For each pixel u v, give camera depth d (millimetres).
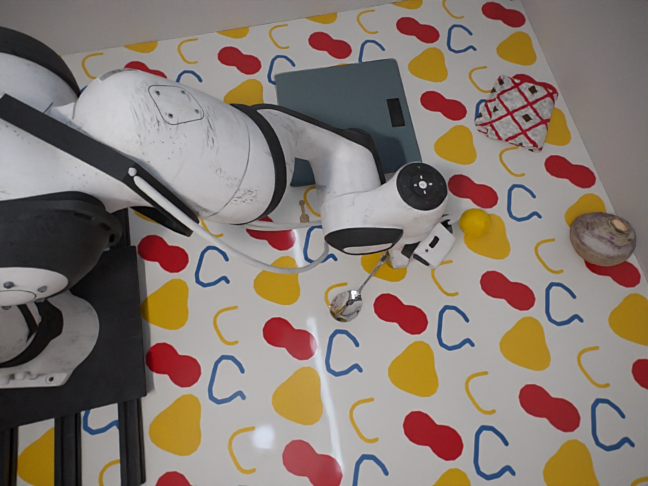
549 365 804
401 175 528
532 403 783
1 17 895
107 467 743
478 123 953
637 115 800
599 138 905
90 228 294
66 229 278
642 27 755
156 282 844
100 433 759
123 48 1019
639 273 862
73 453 727
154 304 831
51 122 280
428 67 1014
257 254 865
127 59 1010
